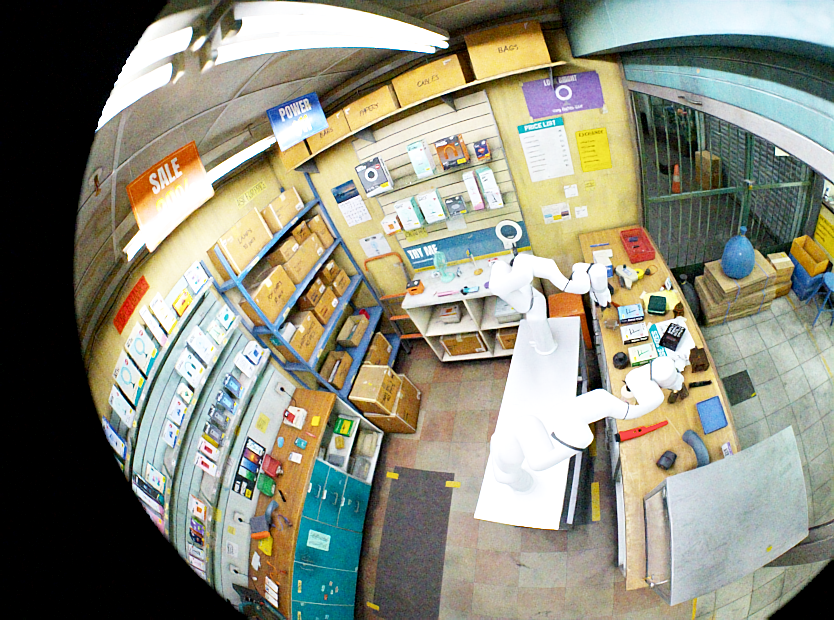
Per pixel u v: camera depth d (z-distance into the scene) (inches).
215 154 37.84
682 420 38.36
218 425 38.89
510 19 51.93
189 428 28.38
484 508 38.16
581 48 45.64
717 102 25.62
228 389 47.39
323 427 60.73
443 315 97.59
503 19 51.98
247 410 51.56
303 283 73.49
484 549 51.42
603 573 38.39
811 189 66.52
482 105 66.41
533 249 93.78
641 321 57.54
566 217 86.04
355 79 60.86
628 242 78.93
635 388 29.69
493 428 83.66
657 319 56.50
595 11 28.14
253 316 59.84
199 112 16.26
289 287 69.43
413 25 25.62
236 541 20.02
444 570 46.12
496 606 34.81
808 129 12.11
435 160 76.19
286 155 63.20
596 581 36.83
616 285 67.83
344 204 85.77
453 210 77.07
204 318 45.11
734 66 18.88
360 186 82.01
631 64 49.63
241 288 50.11
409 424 85.72
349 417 78.29
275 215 65.95
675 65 32.16
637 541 24.96
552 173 77.78
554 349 62.11
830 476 22.12
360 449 80.50
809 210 71.17
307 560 29.73
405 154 75.06
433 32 32.71
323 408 65.69
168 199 12.42
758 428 52.39
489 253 94.84
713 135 142.34
